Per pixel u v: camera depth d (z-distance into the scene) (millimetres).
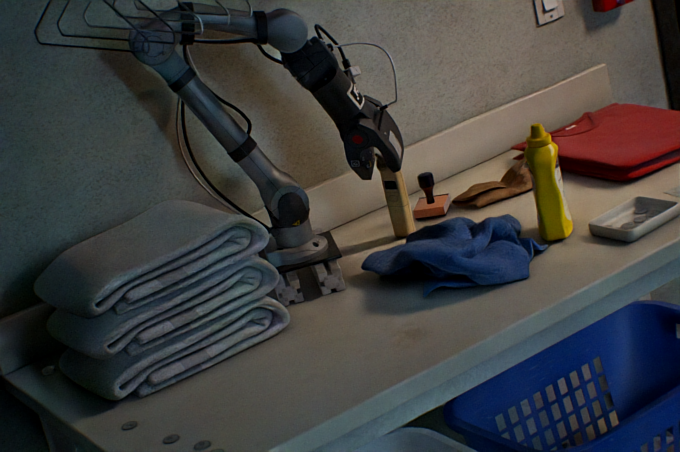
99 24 2461
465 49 2877
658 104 3179
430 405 2149
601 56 3069
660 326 3013
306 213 2455
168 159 2570
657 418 2649
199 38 2418
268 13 2401
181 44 2375
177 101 2562
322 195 2717
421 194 2812
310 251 2485
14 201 2430
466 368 2122
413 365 2108
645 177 2610
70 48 2440
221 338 2286
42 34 2410
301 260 2479
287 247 2495
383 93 2790
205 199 2622
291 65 2417
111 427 2148
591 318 2294
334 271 2431
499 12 2908
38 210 2455
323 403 2060
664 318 3000
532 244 2383
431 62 2838
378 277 2461
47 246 2474
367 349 2197
